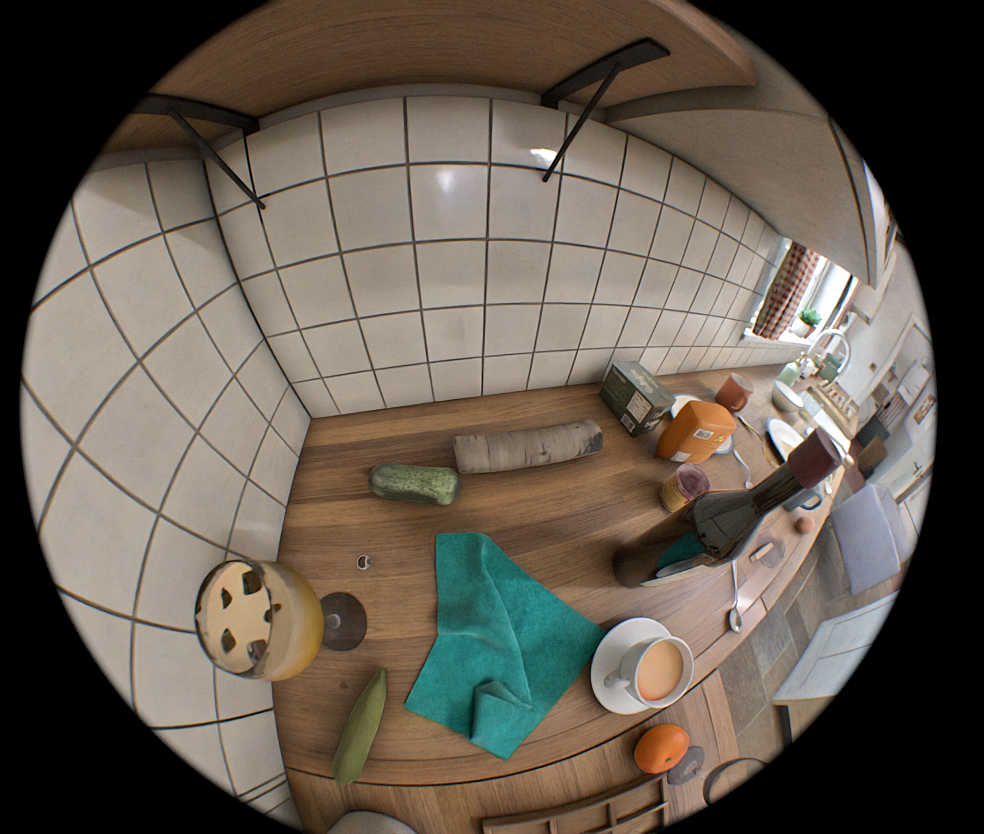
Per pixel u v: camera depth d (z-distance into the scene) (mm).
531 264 335
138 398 101
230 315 233
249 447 265
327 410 457
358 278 298
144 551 77
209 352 199
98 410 58
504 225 287
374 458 408
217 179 134
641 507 344
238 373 254
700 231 305
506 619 233
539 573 284
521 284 357
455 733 139
